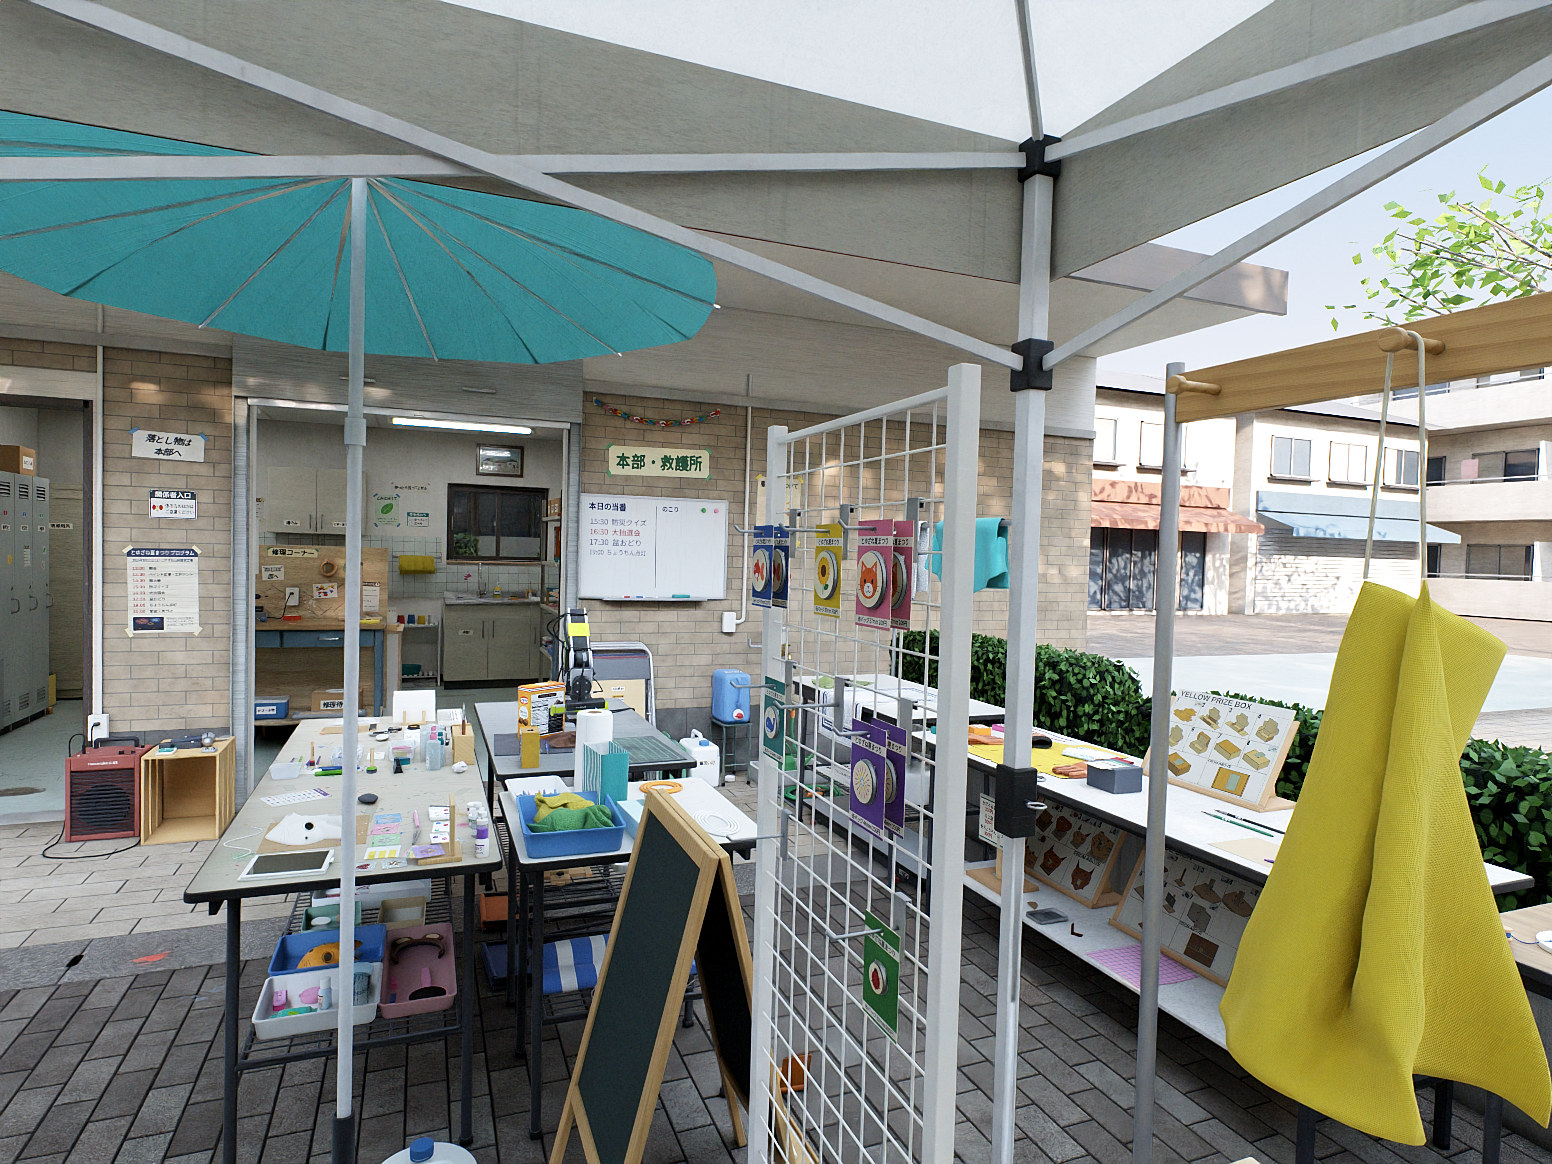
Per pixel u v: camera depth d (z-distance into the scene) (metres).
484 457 8.844
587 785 2.338
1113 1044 2.523
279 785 2.459
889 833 3.643
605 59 1.039
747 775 5.233
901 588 0.833
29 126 1.245
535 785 2.465
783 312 5.473
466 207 1.704
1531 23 0.713
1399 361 0.830
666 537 5.291
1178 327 5.569
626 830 2.142
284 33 0.915
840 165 1.131
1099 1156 2.048
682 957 1.531
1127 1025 2.630
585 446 5.098
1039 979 2.902
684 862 1.659
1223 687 9.903
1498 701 9.413
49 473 7.530
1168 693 1.093
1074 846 3.158
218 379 4.402
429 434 8.651
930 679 4.796
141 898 3.351
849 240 1.168
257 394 4.364
